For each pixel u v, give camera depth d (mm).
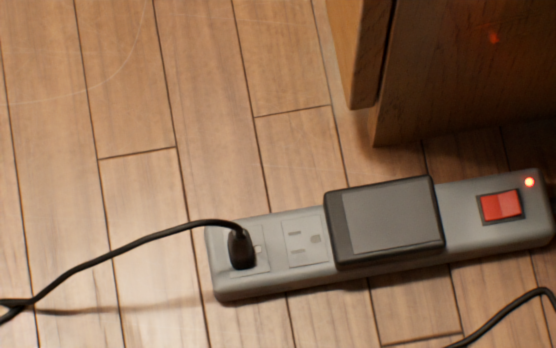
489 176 995
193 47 1059
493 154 1032
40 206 1023
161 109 1045
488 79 942
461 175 1028
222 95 1048
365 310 999
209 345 992
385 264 978
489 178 993
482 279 1005
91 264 918
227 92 1048
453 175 1028
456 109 987
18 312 1000
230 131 1039
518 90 973
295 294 1002
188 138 1038
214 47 1059
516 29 869
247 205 1022
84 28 1064
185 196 1025
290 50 1058
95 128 1041
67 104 1046
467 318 996
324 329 995
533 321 995
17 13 1069
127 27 1064
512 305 994
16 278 1007
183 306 1000
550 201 1001
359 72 895
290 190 1025
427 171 1029
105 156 1034
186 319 998
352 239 955
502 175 994
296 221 983
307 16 1066
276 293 1003
